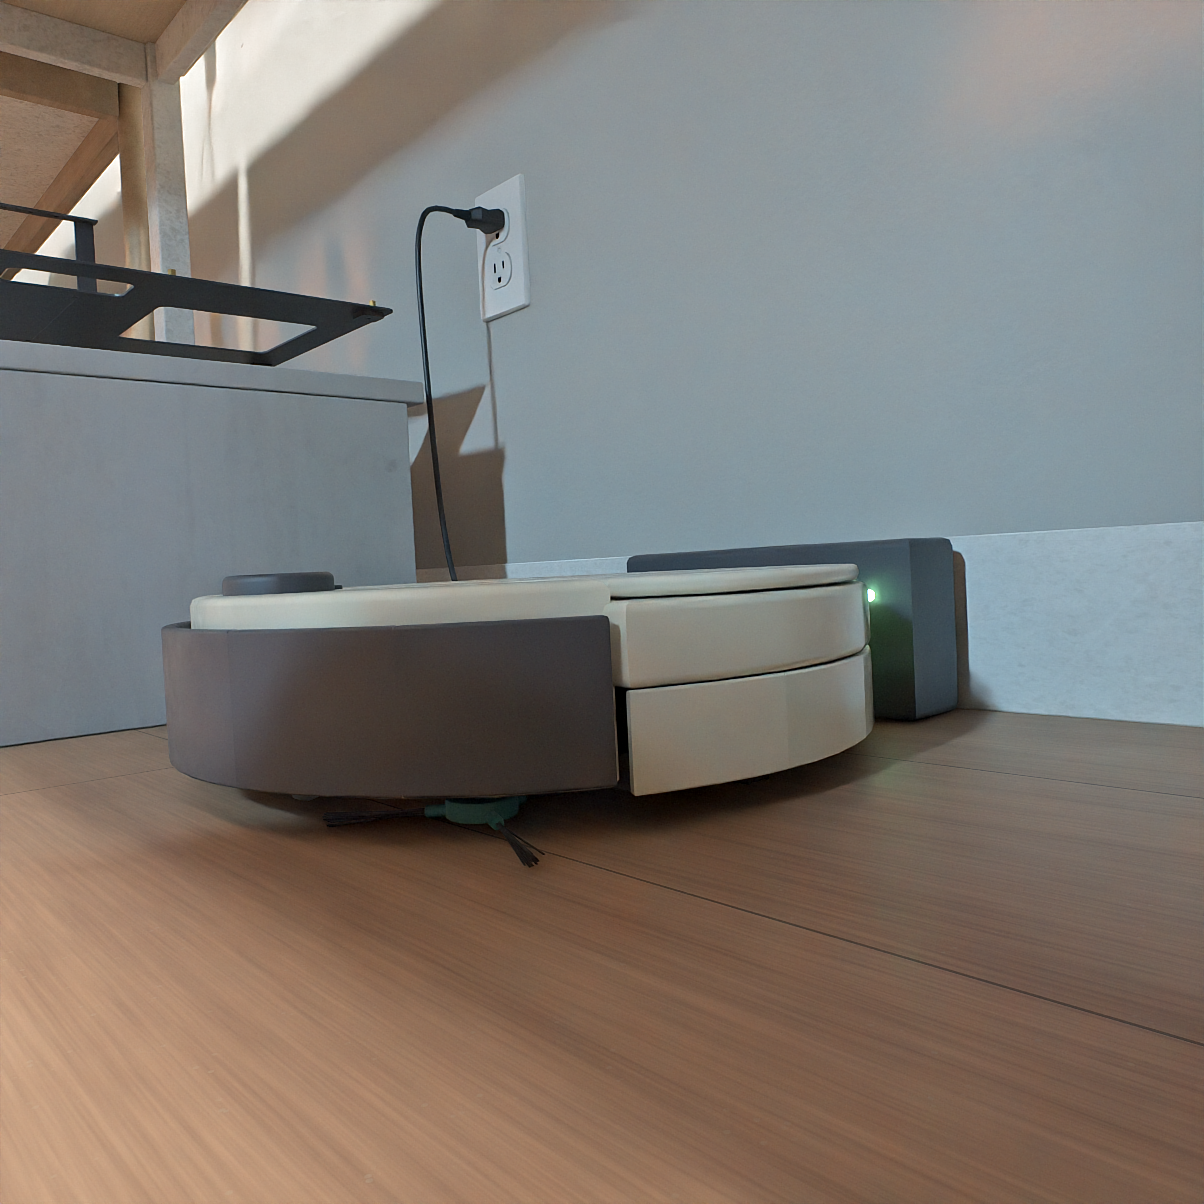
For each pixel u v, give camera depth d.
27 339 0.834
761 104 0.661
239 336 1.337
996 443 0.552
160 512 0.665
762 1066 0.178
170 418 0.670
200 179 1.412
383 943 0.248
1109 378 0.505
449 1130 0.163
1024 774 0.398
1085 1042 0.181
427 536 1.006
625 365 0.774
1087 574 0.515
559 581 0.344
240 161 1.303
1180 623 0.483
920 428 0.587
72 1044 0.200
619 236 0.771
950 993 0.204
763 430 0.675
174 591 0.670
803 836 0.325
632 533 0.778
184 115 1.445
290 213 1.200
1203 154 0.468
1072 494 0.523
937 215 0.571
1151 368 0.490
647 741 0.335
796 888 0.274
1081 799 0.355
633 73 0.749
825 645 0.383
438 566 0.994
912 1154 0.150
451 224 0.943
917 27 0.574
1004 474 0.550
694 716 0.341
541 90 0.832
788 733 0.364
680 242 0.723
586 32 0.786
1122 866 0.279
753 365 0.679
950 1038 0.185
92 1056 0.194
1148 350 0.491
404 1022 0.203
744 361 0.684
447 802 0.346
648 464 0.761
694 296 0.716
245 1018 0.209
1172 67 0.475
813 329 0.640
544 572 0.859
